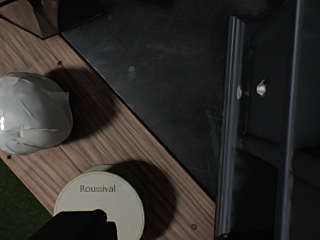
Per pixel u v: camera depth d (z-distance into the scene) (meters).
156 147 0.261
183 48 0.258
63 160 0.267
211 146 0.257
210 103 0.257
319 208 0.113
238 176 0.236
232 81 0.238
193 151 0.258
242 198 0.236
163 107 0.260
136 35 0.261
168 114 0.260
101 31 0.263
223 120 0.246
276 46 0.176
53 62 0.267
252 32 0.233
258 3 0.253
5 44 0.270
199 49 0.257
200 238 0.259
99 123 0.264
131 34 0.261
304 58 0.138
